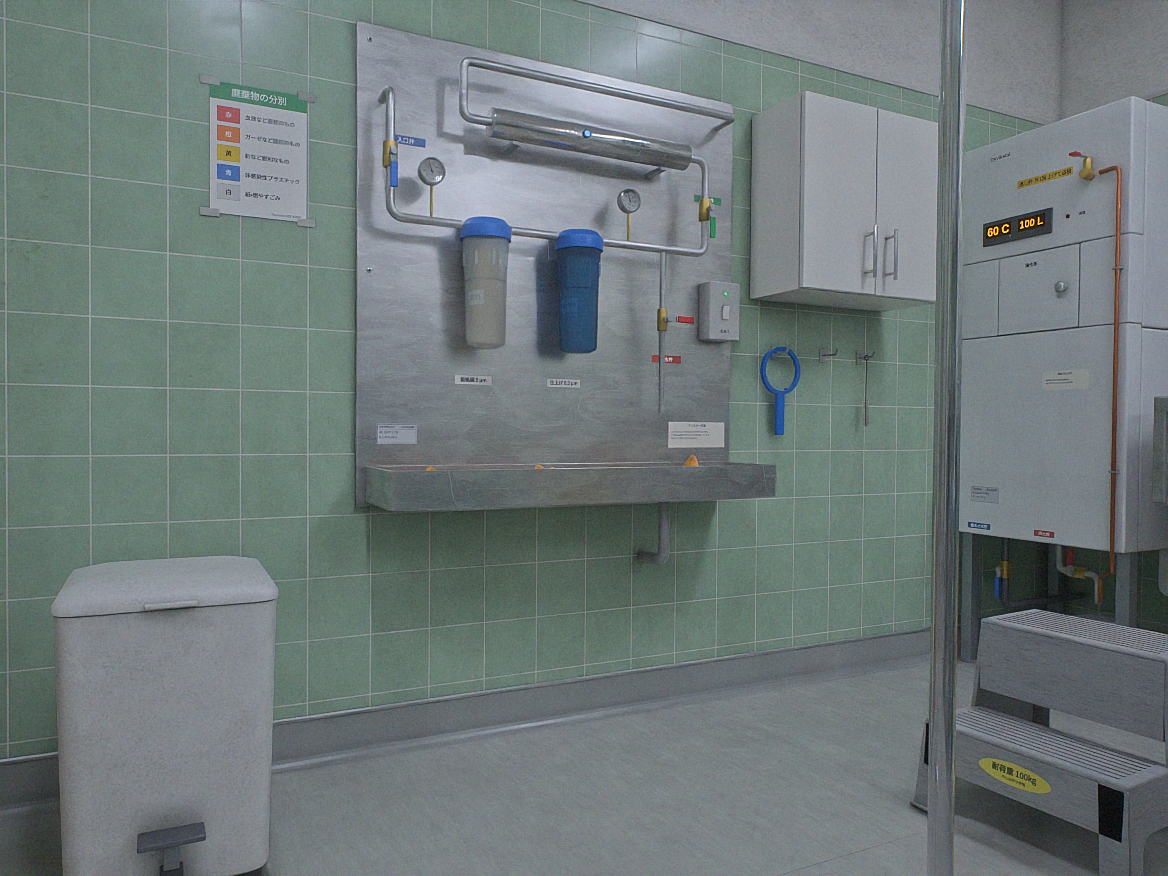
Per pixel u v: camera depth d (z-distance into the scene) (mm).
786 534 2679
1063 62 3237
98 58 1797
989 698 1910
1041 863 1585
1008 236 2789
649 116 2400
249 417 1948
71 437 1788
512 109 2210
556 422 2286
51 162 1762
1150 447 2511
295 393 1993
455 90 2139
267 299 1960
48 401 1768
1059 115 3252
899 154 2535
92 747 1353
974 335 2912
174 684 1403
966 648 2978
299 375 1996
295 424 1994
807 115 2370
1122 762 1572
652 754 2100
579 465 2306
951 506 806
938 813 813
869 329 2823
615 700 2402
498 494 1939
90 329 1800
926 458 2958
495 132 2078
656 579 2460
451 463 2154
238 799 1457
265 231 1955
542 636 2298
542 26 2262
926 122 2584
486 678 2226
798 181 2390
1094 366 2538
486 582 2221
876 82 2815
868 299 2576
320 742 2032
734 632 2593
